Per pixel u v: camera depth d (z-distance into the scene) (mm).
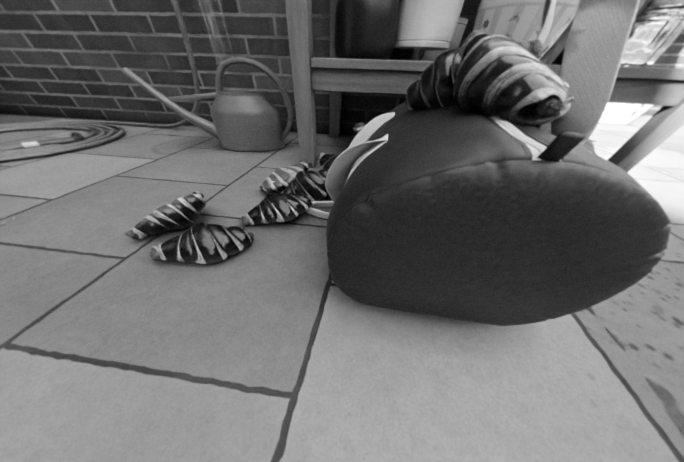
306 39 457
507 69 165
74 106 1101
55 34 883
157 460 173
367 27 443
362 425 193
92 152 742
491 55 166
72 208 461
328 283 319
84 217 435
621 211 127
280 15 752
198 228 332
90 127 970
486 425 195
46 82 1031
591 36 190
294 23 441
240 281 317
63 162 664
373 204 159
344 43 473
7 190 515
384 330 264
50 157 694
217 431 187
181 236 332
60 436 182
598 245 144
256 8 747
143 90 998
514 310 212
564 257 154
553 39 451
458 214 144
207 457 175
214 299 292
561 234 142
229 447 180
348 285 234
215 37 820
